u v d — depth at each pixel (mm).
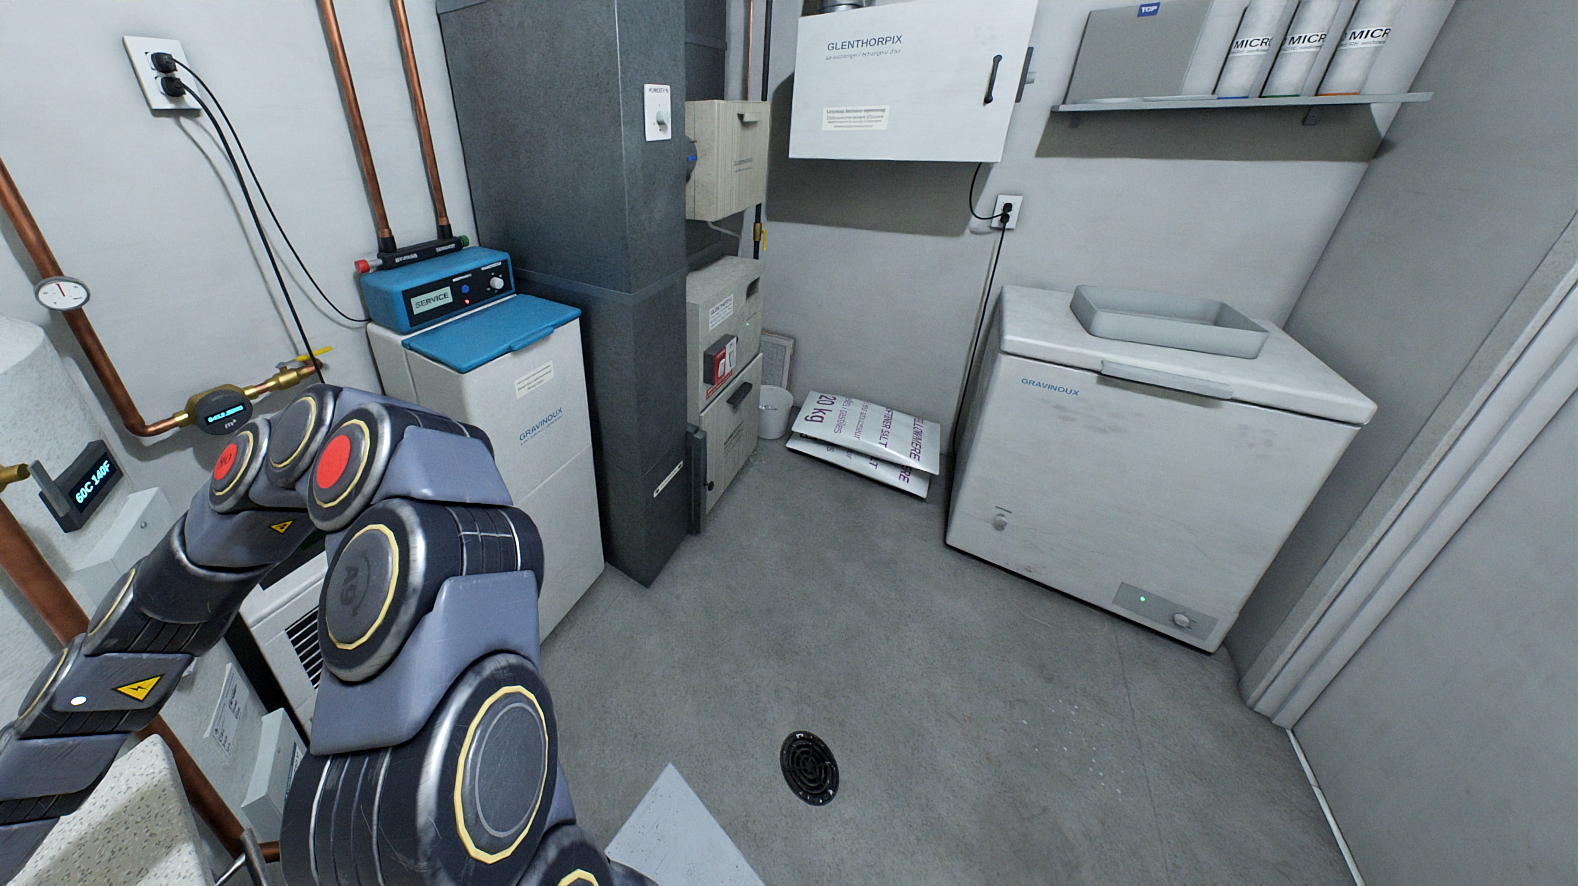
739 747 1119
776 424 2139
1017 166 1587
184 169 879
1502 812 730
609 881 151
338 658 146
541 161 1148
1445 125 1005
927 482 1821
